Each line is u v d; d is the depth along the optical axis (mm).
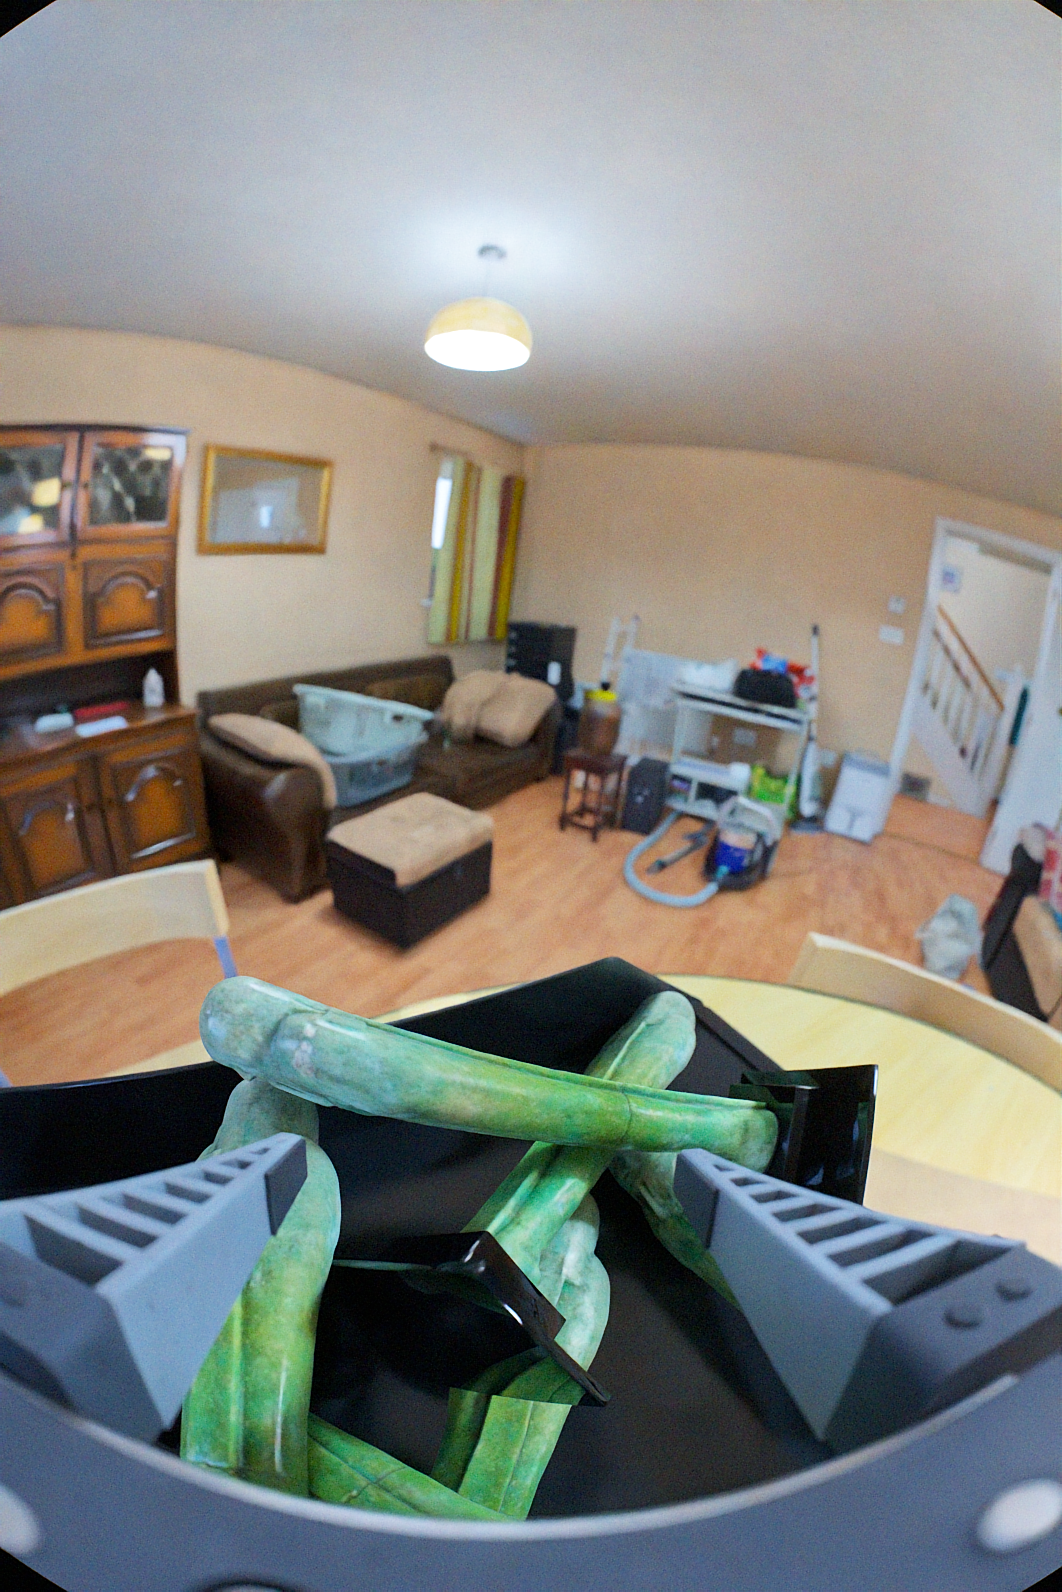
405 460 2896
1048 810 2568
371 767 2532
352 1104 107
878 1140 457
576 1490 62
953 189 441
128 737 1630
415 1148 170
